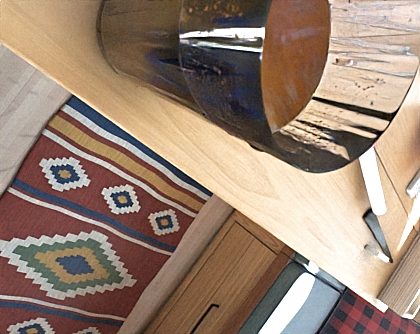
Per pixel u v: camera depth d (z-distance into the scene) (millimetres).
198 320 1156
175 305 1255
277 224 328
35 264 982
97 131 939
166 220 1206
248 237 1201
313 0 112
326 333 1168
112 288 1182
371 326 1137
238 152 262
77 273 1076
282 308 1004
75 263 1058
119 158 1010
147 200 1125
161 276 1303
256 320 1005
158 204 1157
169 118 216
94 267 1105
